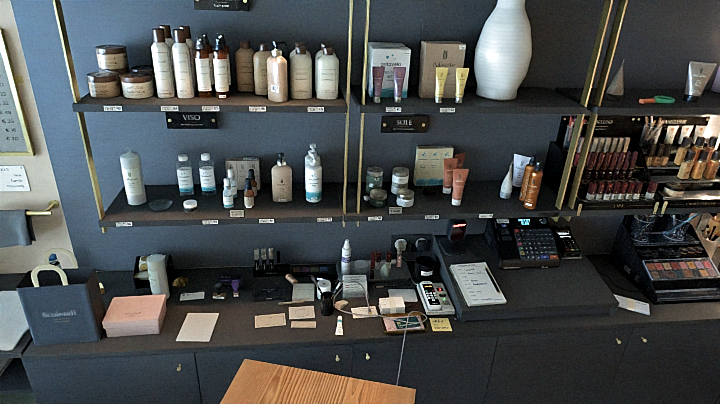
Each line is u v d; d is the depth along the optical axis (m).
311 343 1.616
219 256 1.953
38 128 1.667
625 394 1.934
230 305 1.761
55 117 1.639
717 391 1.998
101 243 1.865
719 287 1.927
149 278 1.732
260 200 1.704
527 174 1.740
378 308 1.780
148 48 1.580
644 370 1.884
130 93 1.427
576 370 1.836
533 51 1.741
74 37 1.539
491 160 1.913
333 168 1.846
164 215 1.578
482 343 1.714
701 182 1.844
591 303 1.765
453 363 1.740
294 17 1.593
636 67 1.816
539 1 1.666
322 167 1.838
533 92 1.720
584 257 1.968
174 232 1.882
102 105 1.372
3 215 1.696
